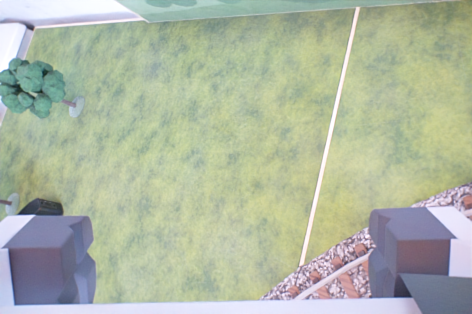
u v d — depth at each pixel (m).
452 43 0.466
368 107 0.494
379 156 0.472
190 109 0.633
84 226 0.095
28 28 1.027
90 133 0.734
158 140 0.649
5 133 0.870
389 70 0.494
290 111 0.546
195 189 0.588
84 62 0.799
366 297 0.436
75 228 0.092
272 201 0.524
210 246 0.551
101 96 0.747
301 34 0.569
